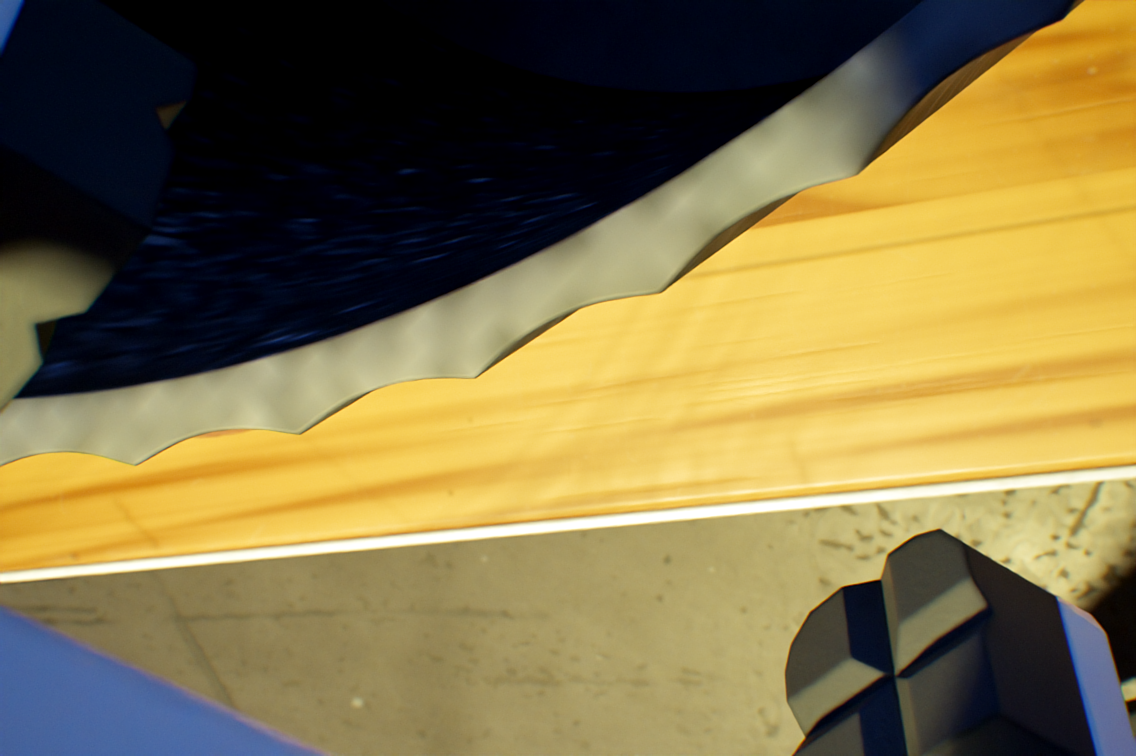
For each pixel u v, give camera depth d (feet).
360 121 0.929
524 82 1.084
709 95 1.070
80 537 1.599
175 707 0.193
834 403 1.300
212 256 0.665
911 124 0.424
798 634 0.428
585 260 0.405
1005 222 1.232
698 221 0.393
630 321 1.355
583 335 1.373
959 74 0.447
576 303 0.408
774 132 0.383
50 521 1.610
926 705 0.380
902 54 0.370
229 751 0.193
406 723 4.466
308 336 0.458
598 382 1.373
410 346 0.427
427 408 1.437
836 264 1.284
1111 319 1.214
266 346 0.466
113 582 4.772
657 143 0.849
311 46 1.030
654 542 4.121
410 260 0.597
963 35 0.364
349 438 1.471
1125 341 1.212
